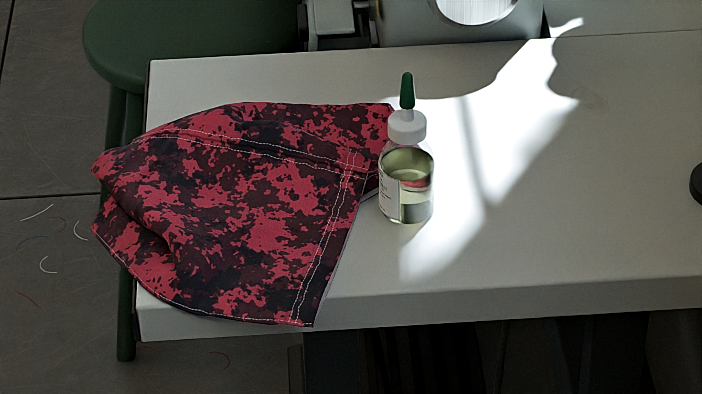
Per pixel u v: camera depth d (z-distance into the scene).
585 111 1.444
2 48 2.875
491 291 1.276
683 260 1.290
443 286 1.273
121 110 2.311
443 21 1.481
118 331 2.249
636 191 1.357
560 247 1.306
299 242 1.314
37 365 2.269
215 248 1.290
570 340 1.684
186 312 1.269
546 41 1.530
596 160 1.391
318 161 1.359
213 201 1.343
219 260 1.287
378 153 1.401
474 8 1.468
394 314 1.285
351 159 1.361
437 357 2.097
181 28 2.118
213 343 2.295
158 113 1.456
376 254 1.304
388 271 1.288
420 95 1.468
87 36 2.103
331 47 1.694
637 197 1.351
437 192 1.362
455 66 1.502
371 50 1.525
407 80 1.255
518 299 1.283
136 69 2.044
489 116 1.442
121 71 2.041
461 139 1.417
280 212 1.335
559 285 1.276
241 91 1.479
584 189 1.361
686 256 1.294
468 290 1.273
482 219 1.334
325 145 1.366
